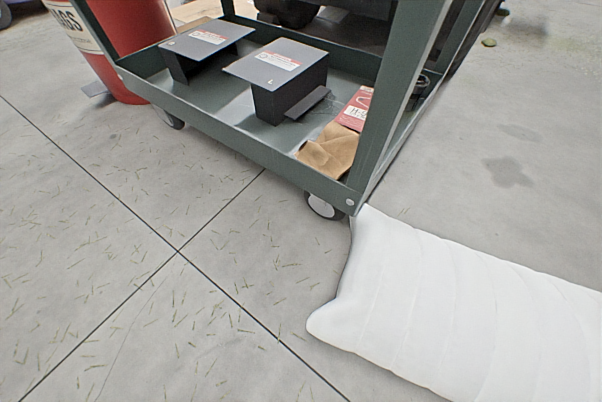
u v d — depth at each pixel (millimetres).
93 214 558
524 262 483
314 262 487
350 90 607
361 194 336
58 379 379
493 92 838
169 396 366
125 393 368
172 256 500
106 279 470
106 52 535
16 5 1408
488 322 318
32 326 423
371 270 362
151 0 661
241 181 613
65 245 513
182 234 526
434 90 489
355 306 348
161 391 369
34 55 1032
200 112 461
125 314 433
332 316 359
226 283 464
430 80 546
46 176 628
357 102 513
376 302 345
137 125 748
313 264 484
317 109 562
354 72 643
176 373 382
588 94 826
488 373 306
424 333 322
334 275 471
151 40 698
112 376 381
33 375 382
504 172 623
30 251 506
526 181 605
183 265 485
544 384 291
